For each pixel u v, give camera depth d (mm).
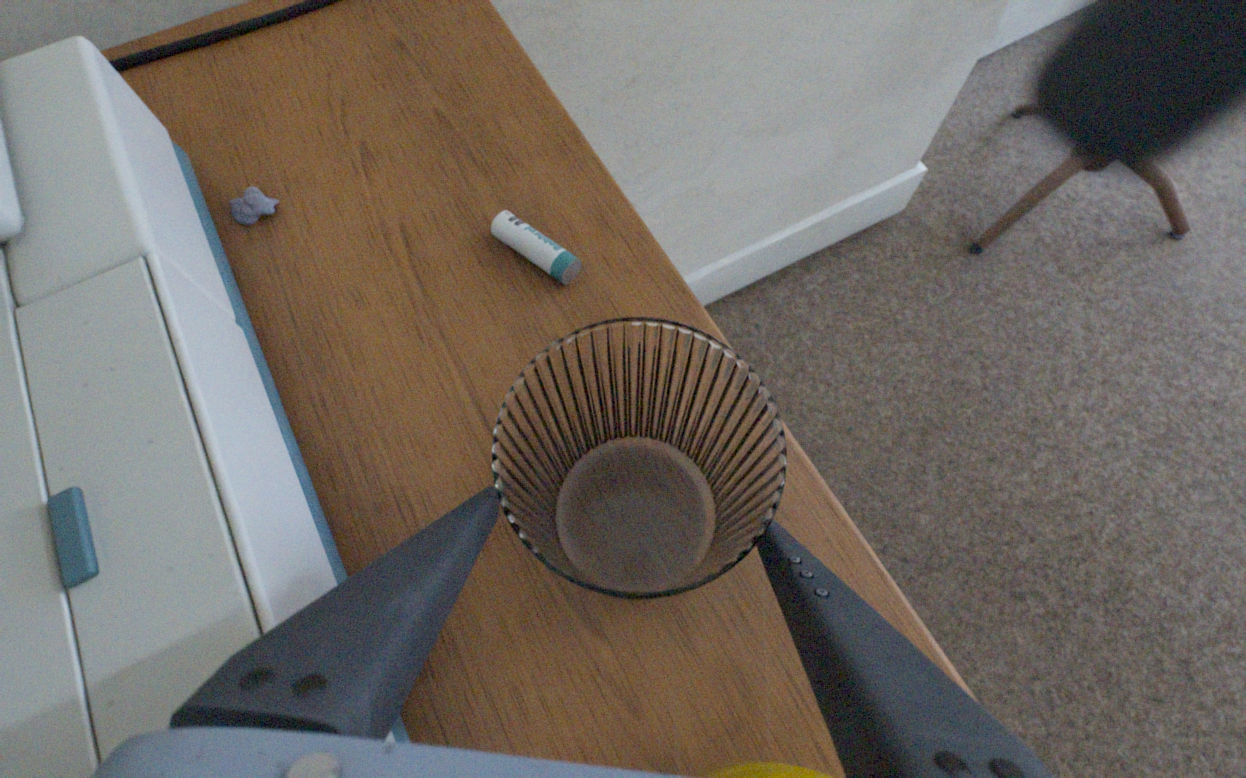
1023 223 1236
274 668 97
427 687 240
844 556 256
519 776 77
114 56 394
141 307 219
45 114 259
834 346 1133
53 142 252
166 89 381
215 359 232
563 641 245
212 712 89
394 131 361
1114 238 1216
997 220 1173
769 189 975
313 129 364
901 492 1019
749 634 245
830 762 226
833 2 708
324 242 329
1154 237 1214
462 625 249
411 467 277
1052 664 909
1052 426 1060
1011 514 1000
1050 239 1219
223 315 265
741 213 994
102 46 415
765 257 1132
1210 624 926
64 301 220
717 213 959
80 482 192
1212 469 1022
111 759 78
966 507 1007
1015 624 933
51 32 397
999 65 1420
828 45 764
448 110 367
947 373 1105
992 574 963
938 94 985
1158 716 878
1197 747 862
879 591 250
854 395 1092
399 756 78
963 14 844
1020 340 1129
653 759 228
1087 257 1199
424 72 381
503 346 301
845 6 723
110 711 166
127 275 224
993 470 1031
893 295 1175
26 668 170
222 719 89
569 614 250
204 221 314
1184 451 1036
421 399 290
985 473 1029
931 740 97
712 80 717
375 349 302
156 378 207
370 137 360
